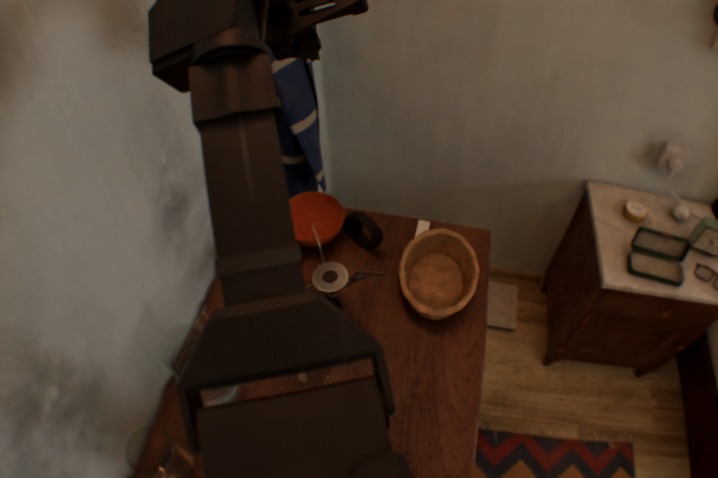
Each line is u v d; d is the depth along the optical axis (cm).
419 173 148.5
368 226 77.9
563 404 146.6
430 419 63.1
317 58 45.6
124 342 55.1
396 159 145.9
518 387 151.6
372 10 107.6
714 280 105.0
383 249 83.0
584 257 128.9
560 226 152.6
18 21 30.5
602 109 113.9
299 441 19.6
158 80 53.7
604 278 109.0
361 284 78.2
